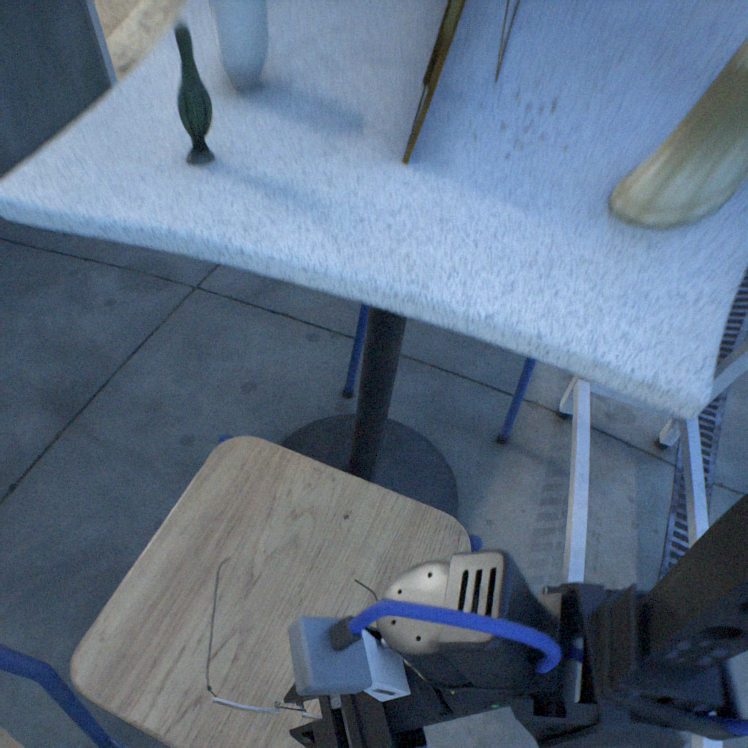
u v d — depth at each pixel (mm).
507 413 1185
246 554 612
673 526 1143
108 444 1270
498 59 534
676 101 491
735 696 227
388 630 288
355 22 608
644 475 1211
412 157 488
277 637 566
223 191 457
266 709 384
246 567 605
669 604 215
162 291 1527
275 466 668
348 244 412
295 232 421
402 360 1380
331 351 1398
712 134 403
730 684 229
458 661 263
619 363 354
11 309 1523
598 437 1262
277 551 613
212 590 592
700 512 1003
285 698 402
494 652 244
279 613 579
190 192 458
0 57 1820
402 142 502
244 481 658
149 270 1578
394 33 595
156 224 434
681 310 379
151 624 576
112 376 1372
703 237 414
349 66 575
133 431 1287
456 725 965
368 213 435
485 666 259
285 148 498
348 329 1436
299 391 1336
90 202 458
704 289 388
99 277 1572
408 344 1407
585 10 564
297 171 474
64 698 600
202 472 666
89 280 1568
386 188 457
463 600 270
